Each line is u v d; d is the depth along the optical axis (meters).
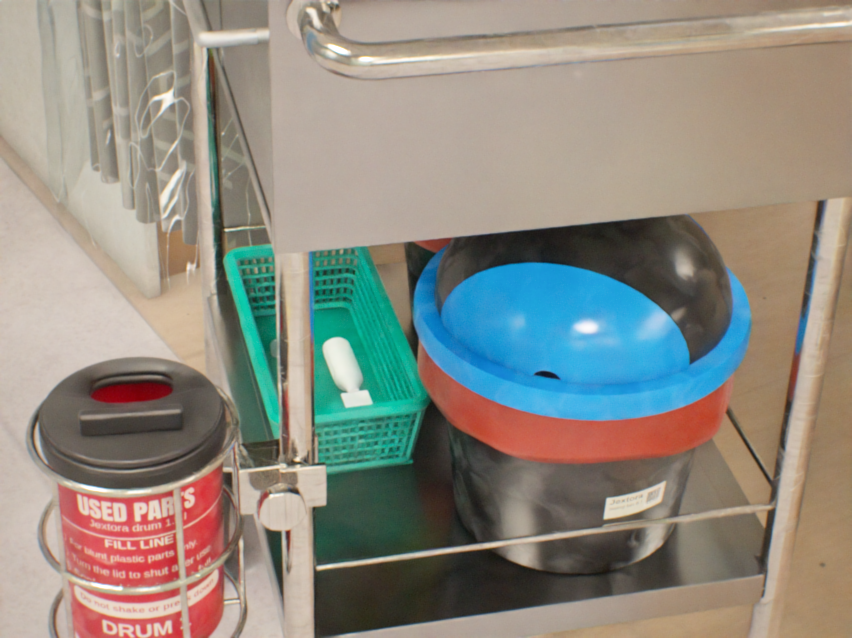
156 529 1.230
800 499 1.418
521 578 1.446
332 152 1.153
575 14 1.138
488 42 1.069
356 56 1.055
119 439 1.212
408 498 1.524
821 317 1.320
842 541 1.981
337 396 1.634
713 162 1.222
